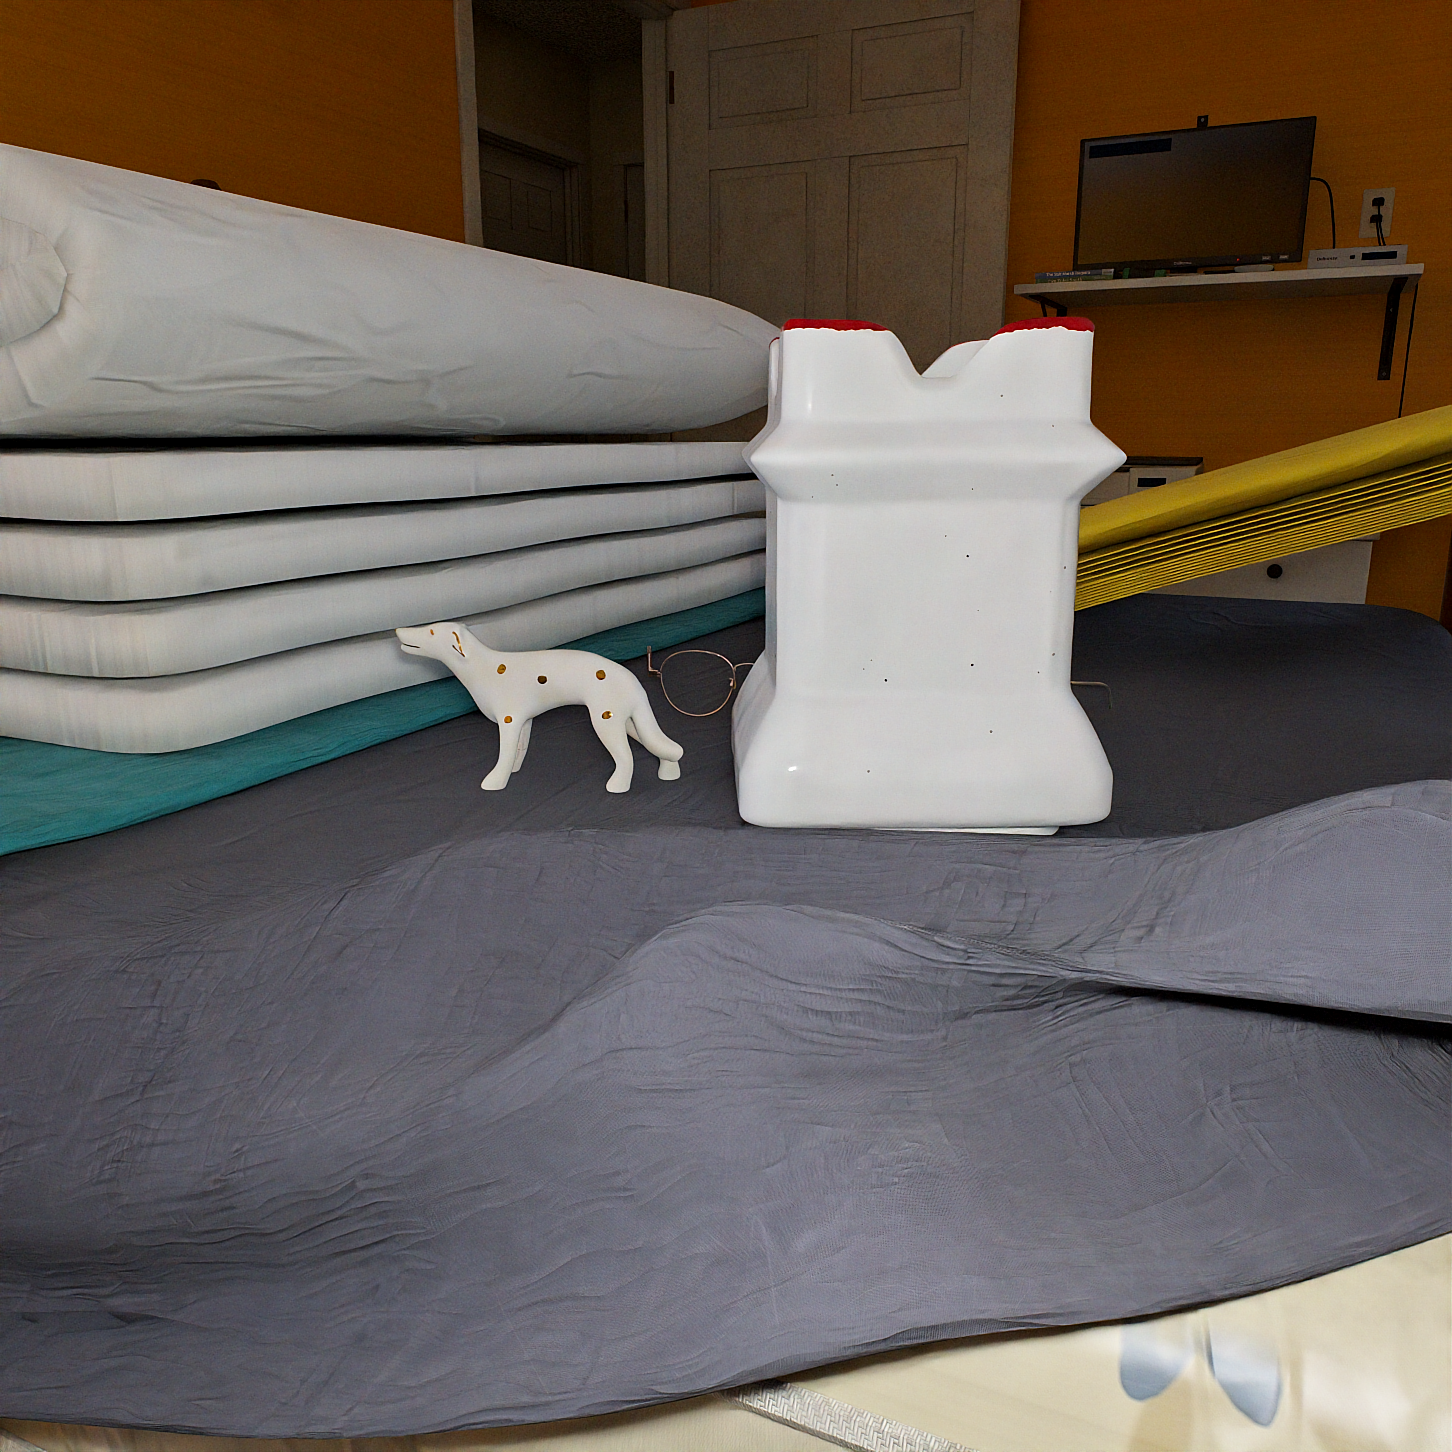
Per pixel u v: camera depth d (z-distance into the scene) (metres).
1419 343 3.057
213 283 0.665
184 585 0.679
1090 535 0.982
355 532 0.786
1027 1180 0.309
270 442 1.281
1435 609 3.169
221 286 0.671
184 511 0.670
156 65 2.081
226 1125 0.393
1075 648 1.122
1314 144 3.062
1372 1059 0.361
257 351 0.720
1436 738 0.754
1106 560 0.984
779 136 3.517
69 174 0.634
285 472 0.727
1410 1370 0.280
